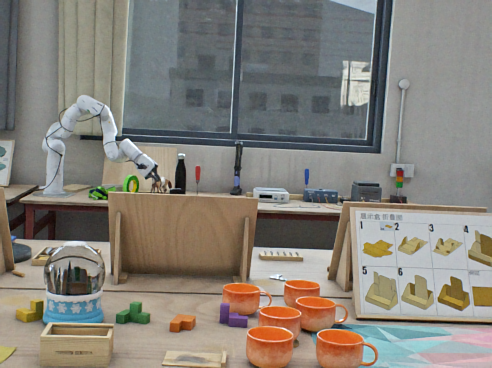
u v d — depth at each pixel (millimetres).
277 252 2548
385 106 4545
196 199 2043
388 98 4513
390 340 1676
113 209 2050
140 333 1632
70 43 4151
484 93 4560
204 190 4491
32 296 1894
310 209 3903
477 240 1948
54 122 4364
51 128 3962
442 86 4532
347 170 4550
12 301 1839
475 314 1869
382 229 1933
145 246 2137
